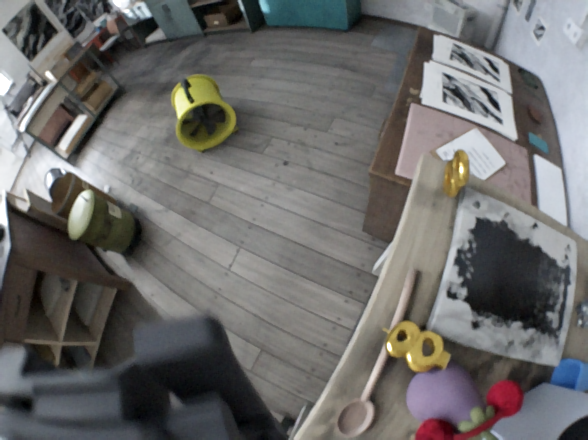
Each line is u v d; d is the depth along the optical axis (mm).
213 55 2080
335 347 1038
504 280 250
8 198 887
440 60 745
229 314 1172
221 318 1171
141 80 2283
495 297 246
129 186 1625
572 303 201
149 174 1615
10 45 1266
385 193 705
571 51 358
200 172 1512
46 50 2242
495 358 231
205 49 2186
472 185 323
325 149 1403
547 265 236
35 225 935
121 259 1410
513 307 234
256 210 1343
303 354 1049
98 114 2056
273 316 1136
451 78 699
